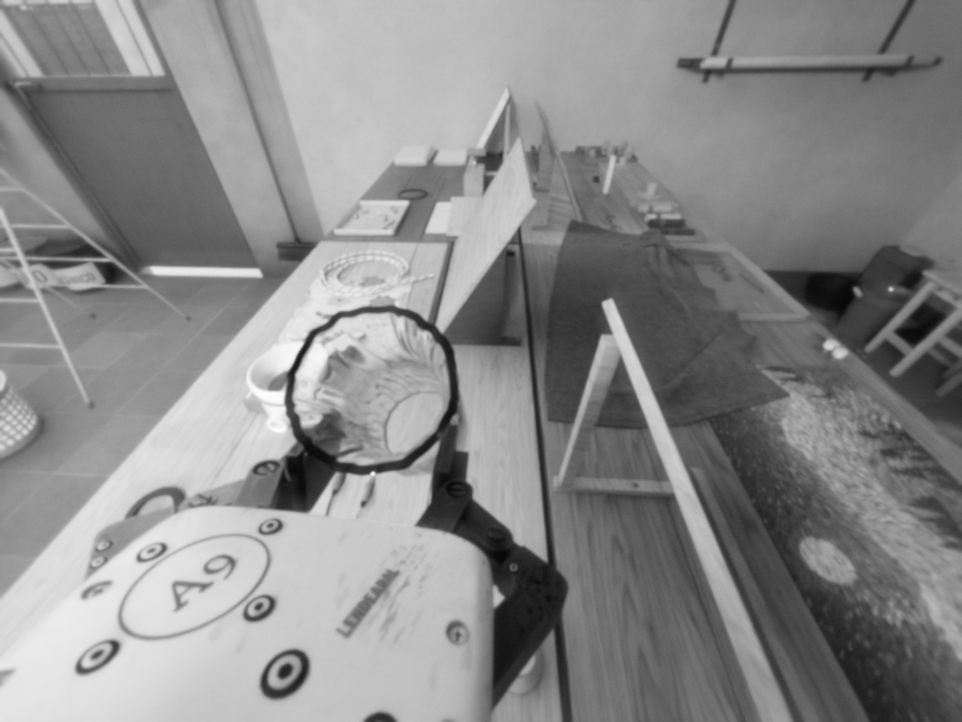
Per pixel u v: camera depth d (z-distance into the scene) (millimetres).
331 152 2000
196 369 1851
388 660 71
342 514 452
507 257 981
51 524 1258
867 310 1875
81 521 449
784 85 1680
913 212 2010
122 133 2047
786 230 2121
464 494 133
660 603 377
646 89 1723
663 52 1630
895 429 535
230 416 573
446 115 1847
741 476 481
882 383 610
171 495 469
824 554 407
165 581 82
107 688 62
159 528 98
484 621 83
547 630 103
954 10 1484
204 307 2287
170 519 102
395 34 1650
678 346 683
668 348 679
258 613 75
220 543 94
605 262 943
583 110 1795
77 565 411
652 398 218
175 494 470
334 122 1902
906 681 327
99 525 445
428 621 79
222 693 62
